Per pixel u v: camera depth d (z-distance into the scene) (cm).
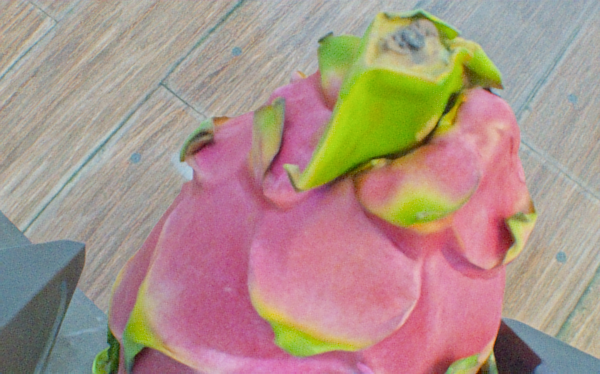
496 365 11.5
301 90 9.5
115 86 38.0
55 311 9.9
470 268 9.2
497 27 38.7
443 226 8.2
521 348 10.6
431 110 8.1
